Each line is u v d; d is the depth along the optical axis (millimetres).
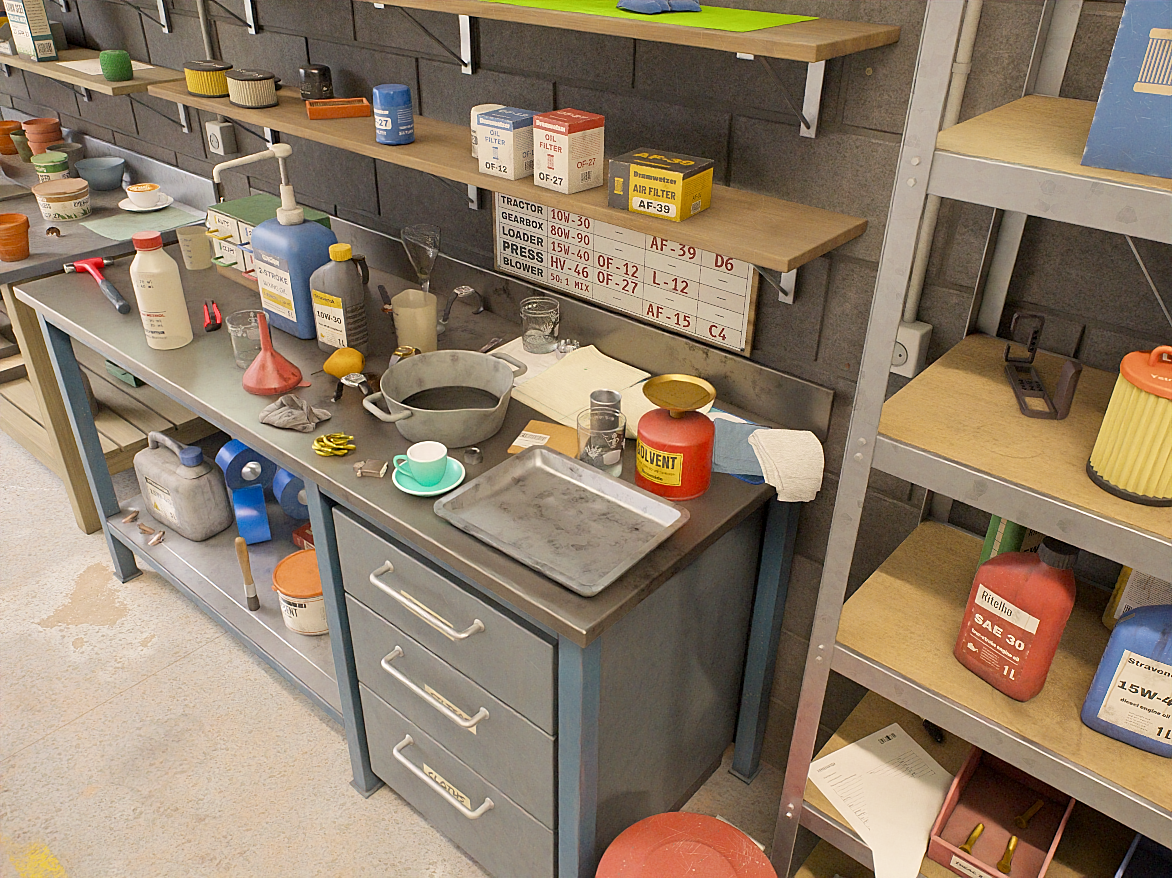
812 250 1359
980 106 1306
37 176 3138
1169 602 1261
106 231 2666
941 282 1444
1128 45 854
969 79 1302
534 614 1295
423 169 1748
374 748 1944
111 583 2654
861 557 1741
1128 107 874
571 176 1554
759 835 1983
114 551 2610
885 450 1133
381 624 1698
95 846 1938
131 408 3032
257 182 2618
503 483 1521
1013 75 1264
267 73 2111
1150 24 839
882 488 1652
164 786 2068
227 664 2389
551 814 1553
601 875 1455
